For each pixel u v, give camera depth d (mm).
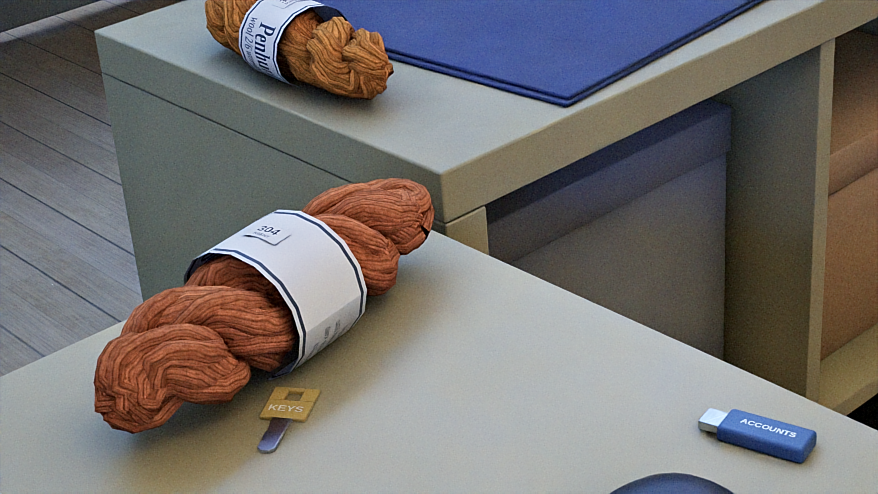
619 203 1185
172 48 1151
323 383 792
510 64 1062
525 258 1135
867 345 1431
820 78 1181
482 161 956
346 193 842
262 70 1074
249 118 1075
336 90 1023
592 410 755
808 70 1185
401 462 728
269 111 1052
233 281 782
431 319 839
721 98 1261
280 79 1063
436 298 858
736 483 697
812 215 1234
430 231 928
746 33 1100
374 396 778
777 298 1294
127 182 1248
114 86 1205
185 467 736
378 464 728
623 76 1044
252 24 1062
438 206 949
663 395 762
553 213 1137
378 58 1006
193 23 1196
